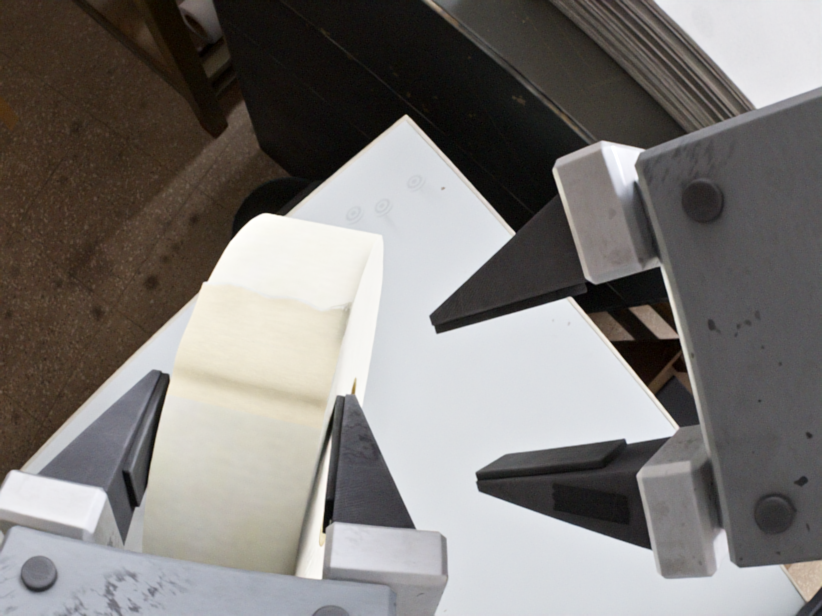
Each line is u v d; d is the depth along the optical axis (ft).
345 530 0.364
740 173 0.257
